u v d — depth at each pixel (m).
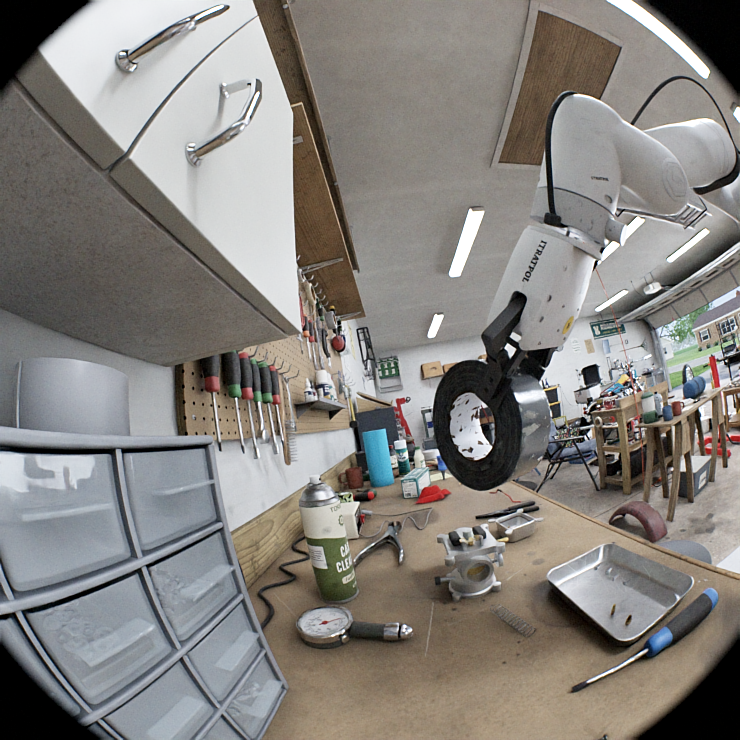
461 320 5.275
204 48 0.103
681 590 0.093
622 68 0.459
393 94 1.071
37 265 0.094
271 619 0.299
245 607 0.176
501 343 0.211
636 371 5.830
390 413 2.167
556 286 0.181
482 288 3.919
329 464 1.289
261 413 0.604
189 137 0.123
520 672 0.131
